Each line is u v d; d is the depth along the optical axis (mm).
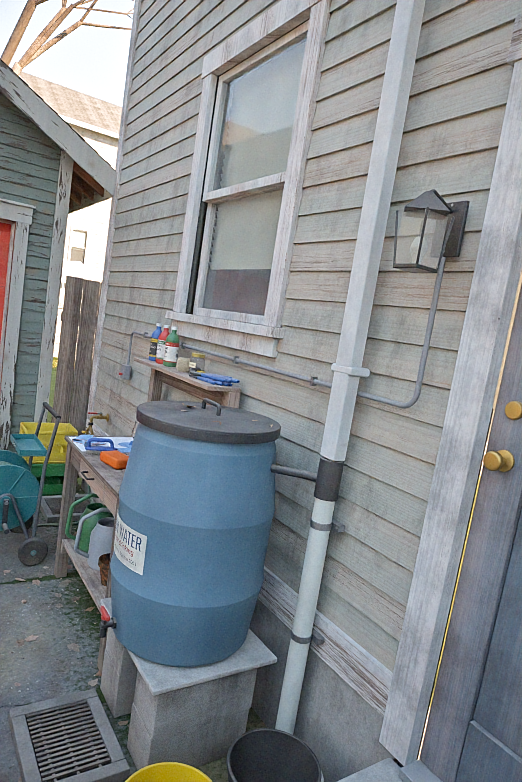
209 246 3078
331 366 1840
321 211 2107
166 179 3455
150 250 3621
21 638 2507
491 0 1522
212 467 1749
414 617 1596
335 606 1924
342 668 1845
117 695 2095
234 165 2976
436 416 1601
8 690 2168
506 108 1433
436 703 1579
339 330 1982
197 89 3142
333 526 1881
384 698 1682
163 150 3551
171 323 3263
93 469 2529
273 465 1914
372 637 1767
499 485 1453
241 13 2754
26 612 2716
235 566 1828
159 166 3568
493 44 1508
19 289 4279
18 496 3155
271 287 2328
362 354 1789
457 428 1509
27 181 4183
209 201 3028
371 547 1787
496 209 1443
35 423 4437
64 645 2506
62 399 4531
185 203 3197
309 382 2114
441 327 1607
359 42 1979
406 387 1711
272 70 2696
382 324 1808
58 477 4437
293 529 2144
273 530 2266
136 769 1890
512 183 1408
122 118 4246
